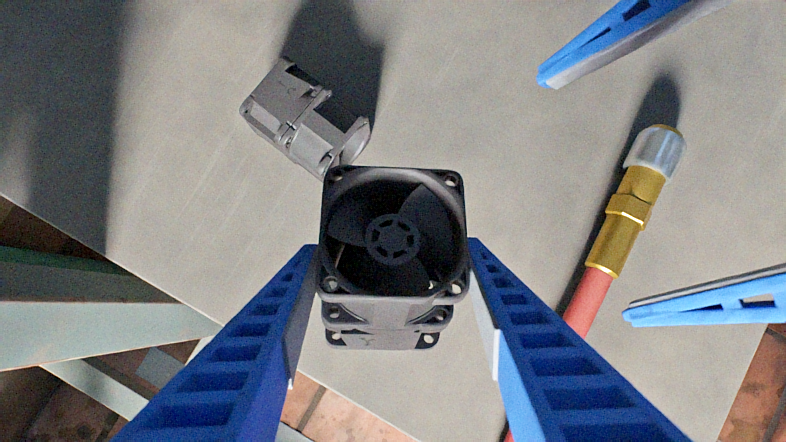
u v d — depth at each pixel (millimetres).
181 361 1104
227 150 300
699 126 306
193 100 305
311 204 296
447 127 304
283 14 314
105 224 293
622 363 284
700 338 286
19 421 1033
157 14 313
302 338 121
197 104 305
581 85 309
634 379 282
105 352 320
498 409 279
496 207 297
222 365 94
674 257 293
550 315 107
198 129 302
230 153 300
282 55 310
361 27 313
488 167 300
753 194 299
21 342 239
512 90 308
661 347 285
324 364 282
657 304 112
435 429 277
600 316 287
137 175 297
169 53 310
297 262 141
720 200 299
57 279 276
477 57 311
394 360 282
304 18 314
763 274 100
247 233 293
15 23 312
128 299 316
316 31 313
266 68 309
